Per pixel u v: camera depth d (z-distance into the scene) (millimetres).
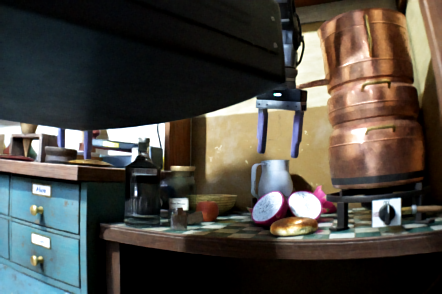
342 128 694
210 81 274
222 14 240
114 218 816
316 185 1032
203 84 283
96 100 349
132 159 1052
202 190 1204
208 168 1217
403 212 508
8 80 278
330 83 749
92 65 237
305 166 1066
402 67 646
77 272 696
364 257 492
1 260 828
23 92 321
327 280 920
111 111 407
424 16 215
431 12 204
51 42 194
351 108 669
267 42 270
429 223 518
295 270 978
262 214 733
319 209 751
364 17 655
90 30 179
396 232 503
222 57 233
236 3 254
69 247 724
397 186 622
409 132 599
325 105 1089
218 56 231
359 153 627
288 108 723
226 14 243
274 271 1007
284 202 717
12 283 787
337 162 679
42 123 535
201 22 224
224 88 295
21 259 788
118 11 185
